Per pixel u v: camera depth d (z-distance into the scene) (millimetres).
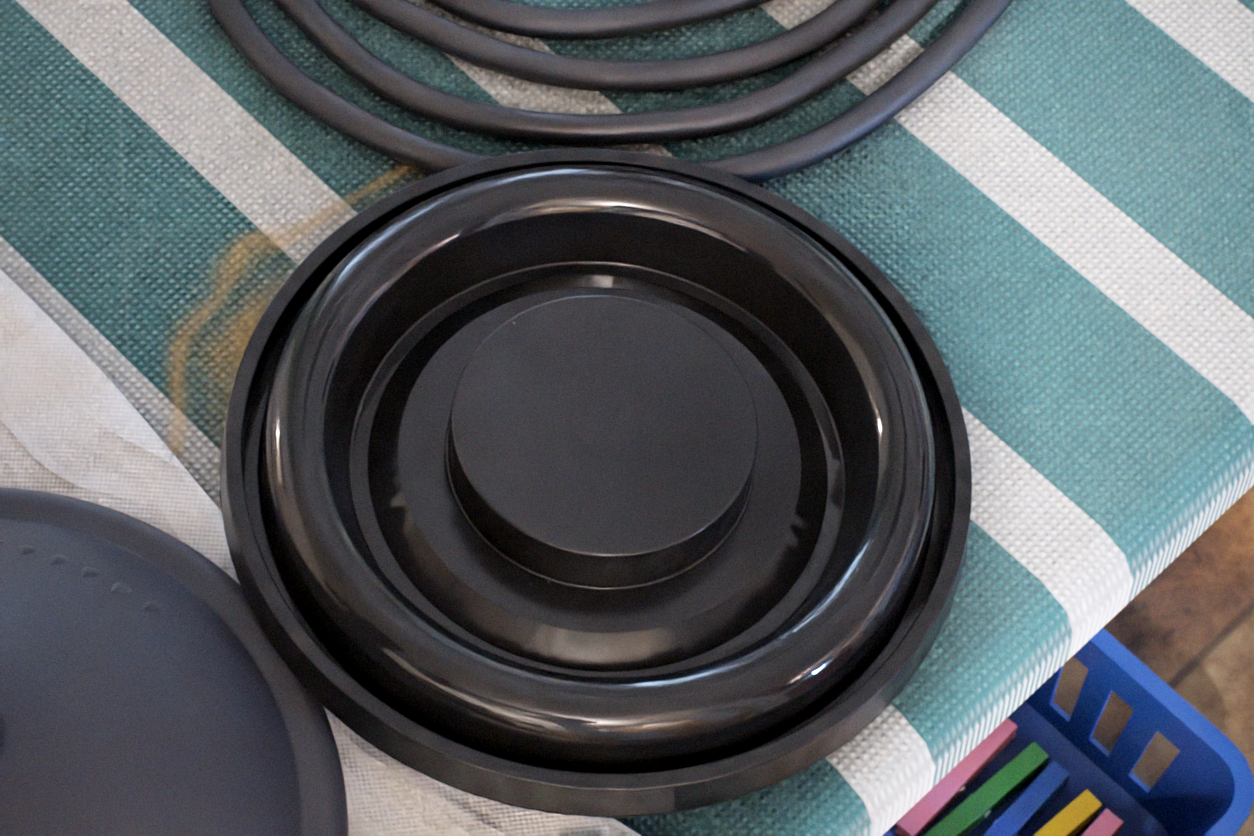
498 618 560
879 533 563
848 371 585
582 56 634
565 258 603
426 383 583
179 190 622
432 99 624
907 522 565
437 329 592
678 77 625
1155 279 609
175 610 554
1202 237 613
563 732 542
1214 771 1446
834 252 604
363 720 549
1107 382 599
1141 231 613
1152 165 620
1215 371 599
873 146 623
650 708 542
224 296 612
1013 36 634
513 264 601
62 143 628
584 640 559
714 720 544
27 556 551
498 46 629
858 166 621
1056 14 636
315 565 553
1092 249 612
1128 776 1505
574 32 632
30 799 512
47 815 512
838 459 586
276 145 627
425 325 594
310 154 625
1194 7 636
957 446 582
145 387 603
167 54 637
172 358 606
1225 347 602
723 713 545
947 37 627
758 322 600
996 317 606
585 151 610
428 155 618
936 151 623
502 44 629
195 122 629
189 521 587
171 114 630
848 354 584
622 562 557
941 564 572
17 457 593
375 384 587
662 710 542
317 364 572
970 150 622
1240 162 620
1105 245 612
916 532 565
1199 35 633
